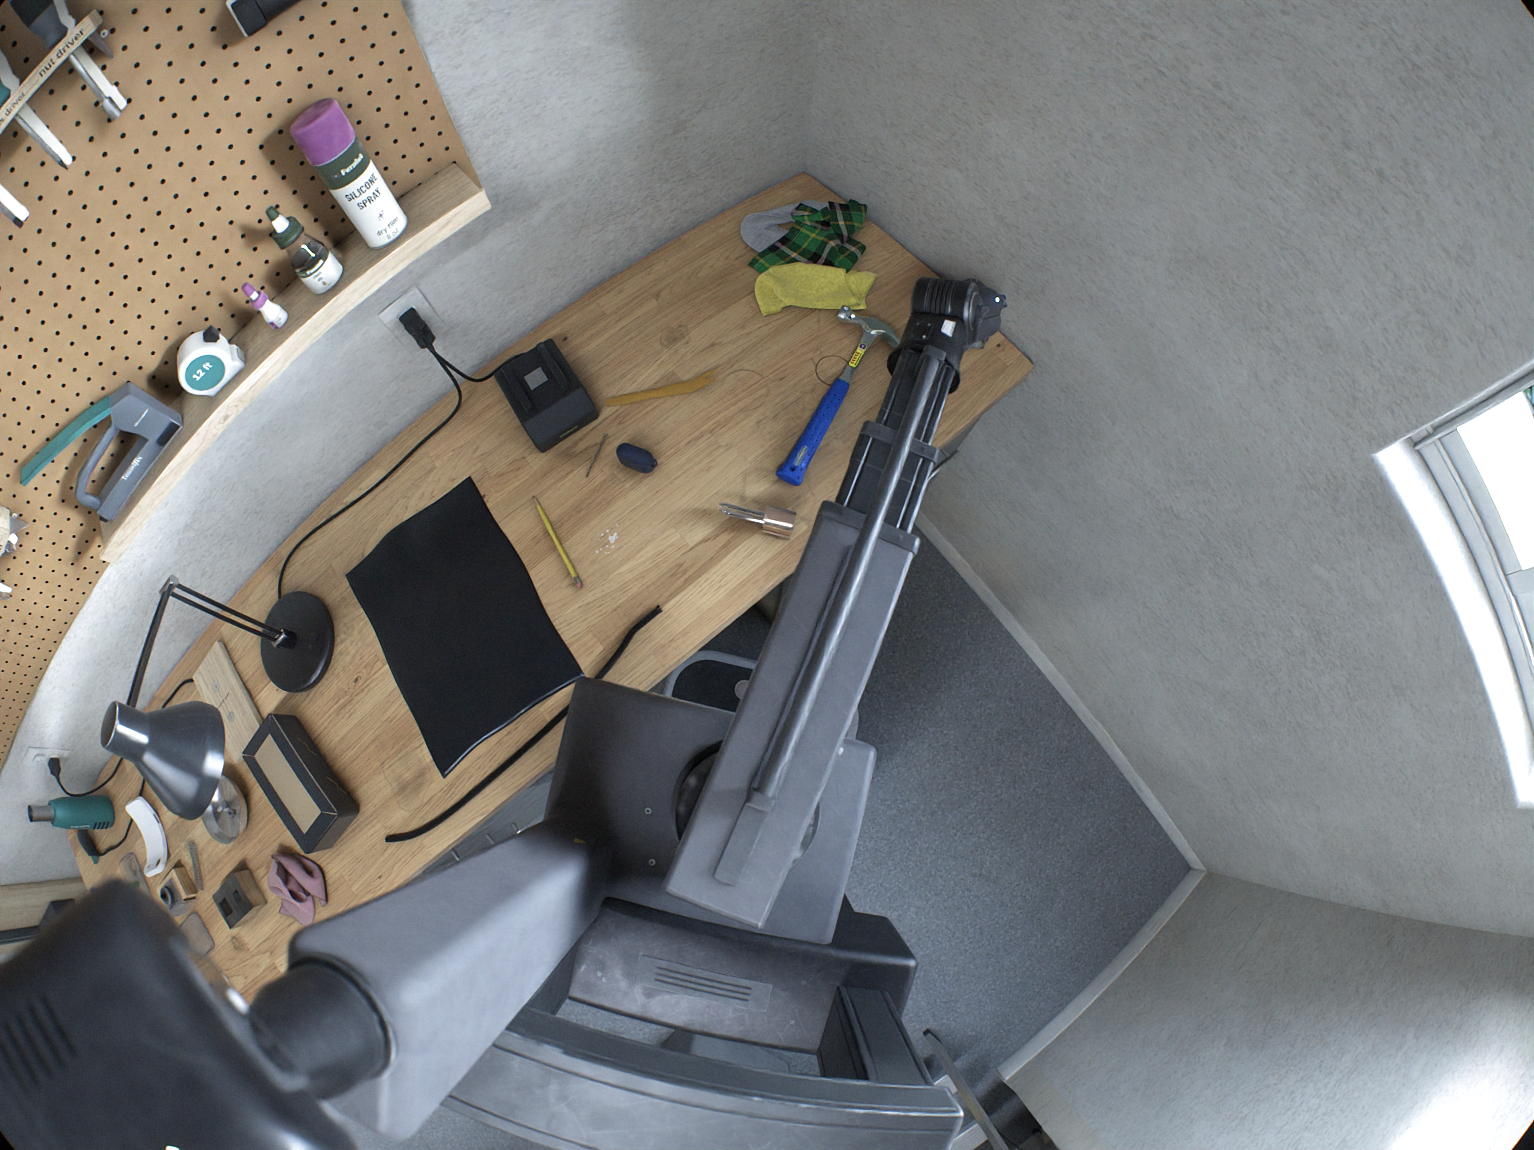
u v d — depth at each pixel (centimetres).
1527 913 31.0
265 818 72.4
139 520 45.7
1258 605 80.8
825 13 69.1
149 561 61.4
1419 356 35.4
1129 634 121.4
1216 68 35.4
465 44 44.9
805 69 80.3
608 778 61.8
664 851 60.0
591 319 93.8
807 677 46.7
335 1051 14.5
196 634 80.0
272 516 79.5
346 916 22.9
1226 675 97.8
